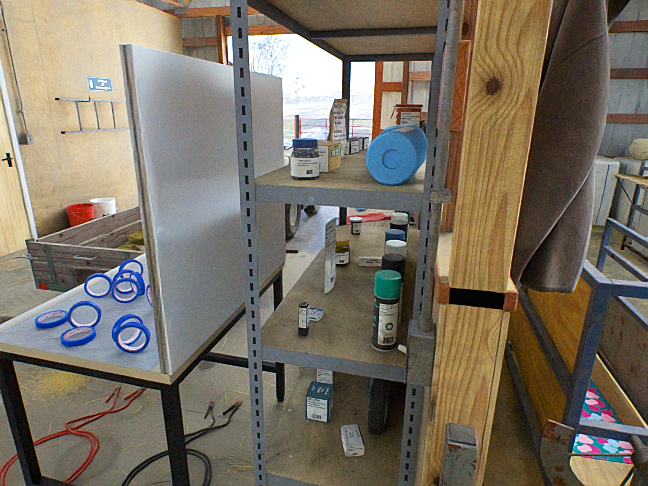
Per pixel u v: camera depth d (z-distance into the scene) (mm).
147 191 975
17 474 1766
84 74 5176
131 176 6168
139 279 1559
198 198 1185
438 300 681
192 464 1822
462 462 682
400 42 1561
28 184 4555
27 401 2206
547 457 1329
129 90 914
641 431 1317
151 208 986
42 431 2002
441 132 630
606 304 1215
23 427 1422
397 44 1608
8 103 4251
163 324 1083
